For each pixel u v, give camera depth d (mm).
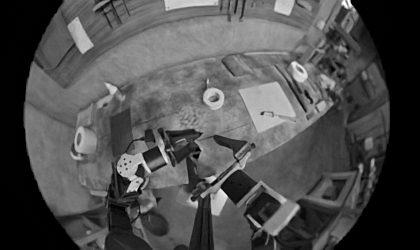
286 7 260
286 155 1167
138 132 424
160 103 477
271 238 113
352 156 778
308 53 485
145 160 197
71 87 272
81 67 234
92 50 219
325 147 1138
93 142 365
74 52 151
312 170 1027
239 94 491
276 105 465
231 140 228
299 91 510
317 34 428
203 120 445
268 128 423
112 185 181
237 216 900
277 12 305
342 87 621
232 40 506
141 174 195
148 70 521
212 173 366
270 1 248
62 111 310
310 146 1180
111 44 261
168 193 1024
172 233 782
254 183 141
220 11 308
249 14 331
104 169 325
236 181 147
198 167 375
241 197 126
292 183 1003
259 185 138
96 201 481
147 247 74
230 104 471
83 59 215
